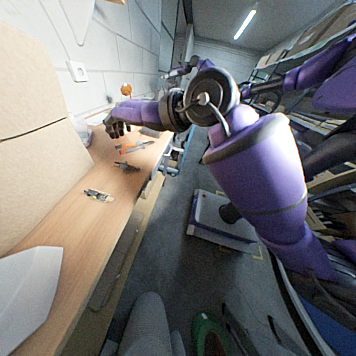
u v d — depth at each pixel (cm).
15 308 10.0
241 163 12.3
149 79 120.2
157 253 85.5
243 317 62.5
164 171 111.9
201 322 54.0
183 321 58.2
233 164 13.0
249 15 158.1
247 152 11.3
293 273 17.4
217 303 66.4
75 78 43.8
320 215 70.5
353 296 13.0
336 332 54.3
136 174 33.5
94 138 43.7
